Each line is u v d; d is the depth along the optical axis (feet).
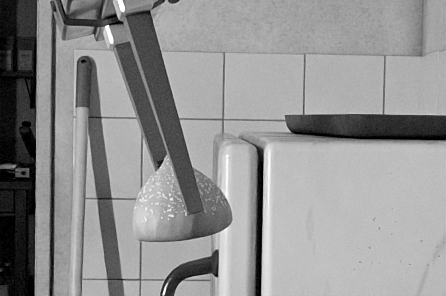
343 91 5.572
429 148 2.064
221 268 2.074
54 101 5.528
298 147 2.053
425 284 2.071
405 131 2.365
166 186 1.383
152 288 5.580
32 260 17.025
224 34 5.547
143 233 1.378
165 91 1.361
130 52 1.512
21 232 14.640
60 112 5.532
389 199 2.061
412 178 2.061
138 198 1.391
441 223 2.067
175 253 5.576
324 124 2.642
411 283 2.070
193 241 5.577
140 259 5.577
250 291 2.069
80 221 5.293
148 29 1.364
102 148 5.536
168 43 5.538
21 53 16.115
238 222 2.058
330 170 2.054
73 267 5.244
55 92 5.527
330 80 5.567
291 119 3.142
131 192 5.553
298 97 5.564
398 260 2.067
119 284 5.572
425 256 2.069
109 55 5.516
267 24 5.553
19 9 16.841
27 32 16.862
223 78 5.551
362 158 2.055
